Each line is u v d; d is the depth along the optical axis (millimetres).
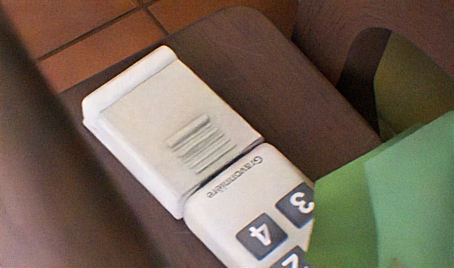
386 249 258
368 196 287
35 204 103
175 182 468
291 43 536
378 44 554
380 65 696
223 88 521
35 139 108
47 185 104
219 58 531
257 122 509
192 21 1268
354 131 505
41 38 1259
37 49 1251
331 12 531
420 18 469
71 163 108
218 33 540
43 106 113
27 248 100
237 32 540
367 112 609
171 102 492
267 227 451
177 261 470
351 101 594
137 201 487
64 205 103
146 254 104
